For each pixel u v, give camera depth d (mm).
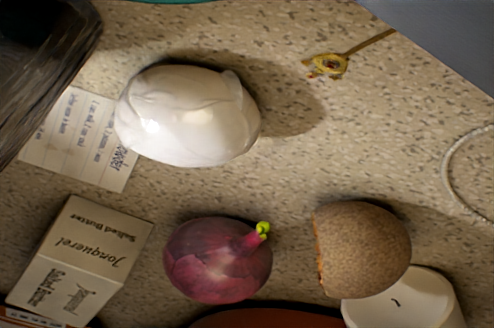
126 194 852
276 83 682
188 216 857
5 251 1004
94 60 710
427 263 826
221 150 671
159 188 831
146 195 846
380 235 733
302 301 935
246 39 653
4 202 918
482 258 800
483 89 77
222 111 655
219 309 992
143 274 969
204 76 662
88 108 757
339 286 738
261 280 816
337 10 610
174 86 655
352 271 730
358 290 741
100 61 709
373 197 766
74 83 739
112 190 849
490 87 75
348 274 731
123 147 790
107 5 658
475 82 76
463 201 742
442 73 634
